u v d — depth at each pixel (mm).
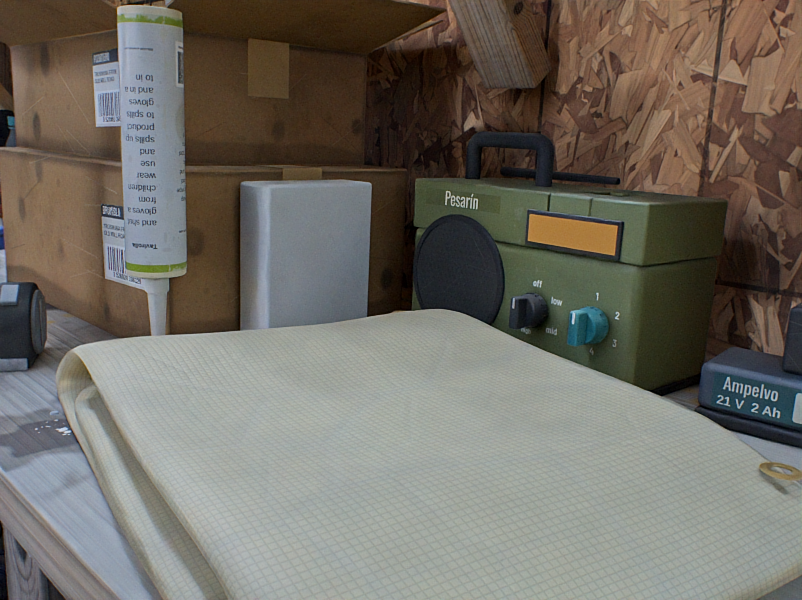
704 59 753
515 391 515
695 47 759
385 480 369
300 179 771
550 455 408
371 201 845
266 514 333
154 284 651
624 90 819
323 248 742
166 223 630
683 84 772
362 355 555
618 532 360
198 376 495
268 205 688
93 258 796
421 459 397
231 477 366
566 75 869
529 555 333
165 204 626
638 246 608
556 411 480
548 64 861
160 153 616
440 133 1019
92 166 772
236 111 766
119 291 761
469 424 453
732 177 747
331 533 324
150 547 366
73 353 548
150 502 403
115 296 769
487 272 729
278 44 783
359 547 318
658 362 653
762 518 395
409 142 1063
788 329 578
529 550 336
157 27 595
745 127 733
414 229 1076
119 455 456
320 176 788
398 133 1077
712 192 763
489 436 434
